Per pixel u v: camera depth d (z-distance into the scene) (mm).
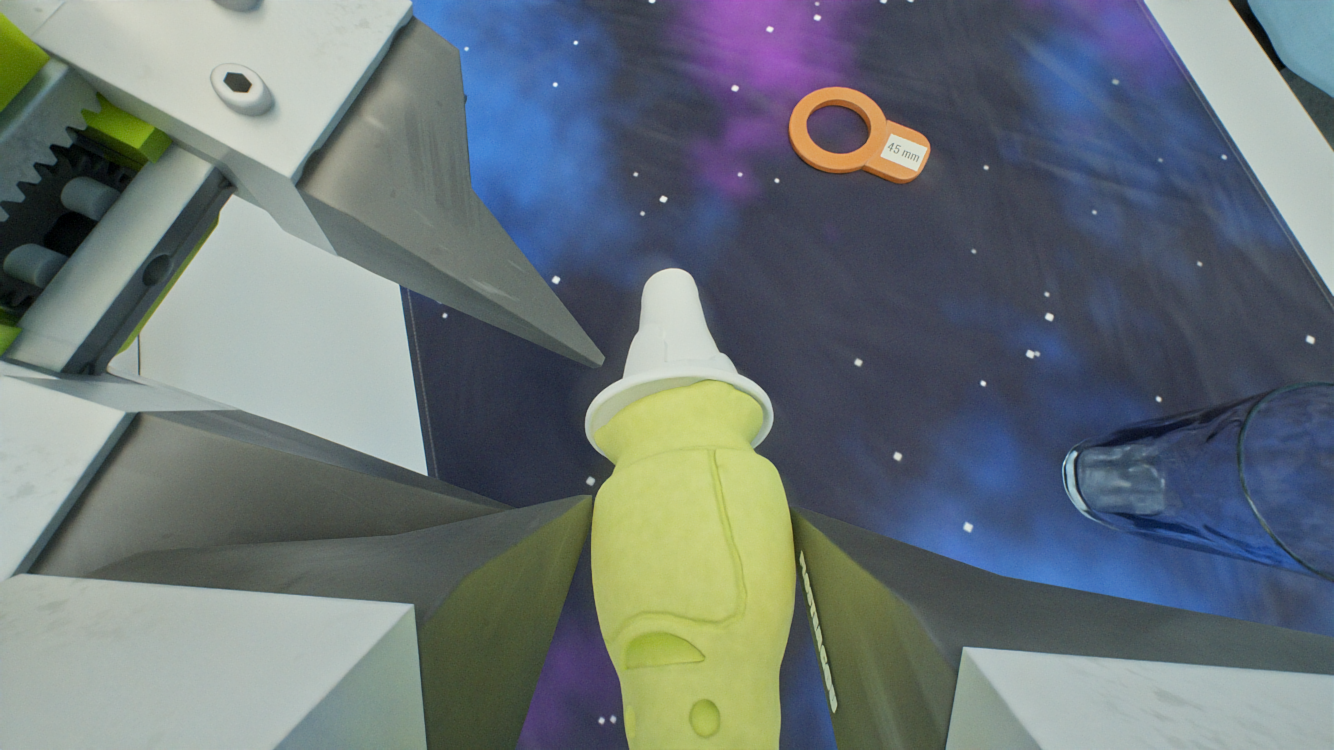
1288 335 271
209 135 61
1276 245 284
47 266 63
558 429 269
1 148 53
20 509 52
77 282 65
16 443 52
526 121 317
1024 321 277
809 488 259
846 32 327
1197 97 308
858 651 54
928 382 270
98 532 56
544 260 294
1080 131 305
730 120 313
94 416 55
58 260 64
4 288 62
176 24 60
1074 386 268
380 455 269
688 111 316
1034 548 249
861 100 306
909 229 292
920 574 52
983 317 278
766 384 272
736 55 325
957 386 269
